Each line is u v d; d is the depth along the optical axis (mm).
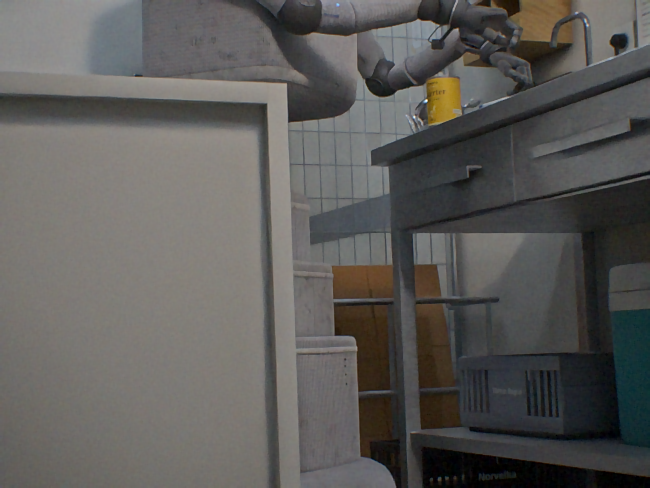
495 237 3645
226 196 1527
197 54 2628
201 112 1525
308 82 2662
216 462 1491
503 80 3602
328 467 2627
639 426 2317
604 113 2156
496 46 2851
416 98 4122
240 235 1528
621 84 2119
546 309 3392
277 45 2569
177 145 1511
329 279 2781
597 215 2681
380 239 4384
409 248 2951
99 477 1440
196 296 1501
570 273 3284
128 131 1491
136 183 1488
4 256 1425
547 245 3387
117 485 1446
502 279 3608
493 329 3656
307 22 2508
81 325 1449
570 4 3276
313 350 2602
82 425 1439
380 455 3243
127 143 1489
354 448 2742
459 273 3848
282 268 1525
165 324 1485
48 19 3026
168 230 1497
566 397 2520
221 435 1496
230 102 1526
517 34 2623
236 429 1503
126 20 3097
